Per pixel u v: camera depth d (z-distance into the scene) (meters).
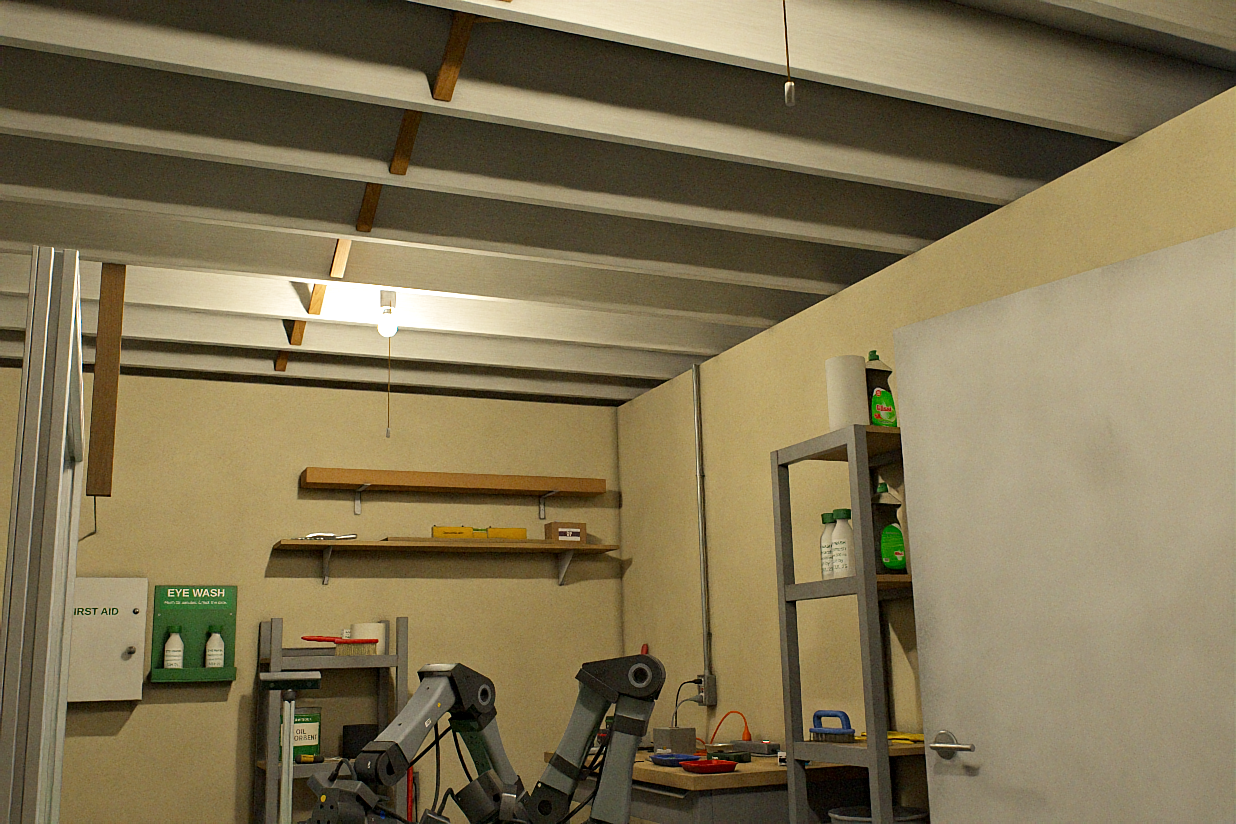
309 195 3.153
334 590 4.739
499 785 1.872
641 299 3.961
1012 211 3.065
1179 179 2.580
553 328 4.258
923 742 3.065
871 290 3.624
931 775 2.761
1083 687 2.482
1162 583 2.371
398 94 2.429
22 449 1.243
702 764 3.405
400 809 4.315
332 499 4.811
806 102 2.853
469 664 4.896
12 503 1.228
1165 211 2.610
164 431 4.605
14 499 1.230
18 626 1.207
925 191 2.983
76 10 2.202
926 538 2.848
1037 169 3.119
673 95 2.702
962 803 2.686
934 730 2.769
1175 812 2.299
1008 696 2.622
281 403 4.808
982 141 3.060
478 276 3.741
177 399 4.649
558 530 5.014
